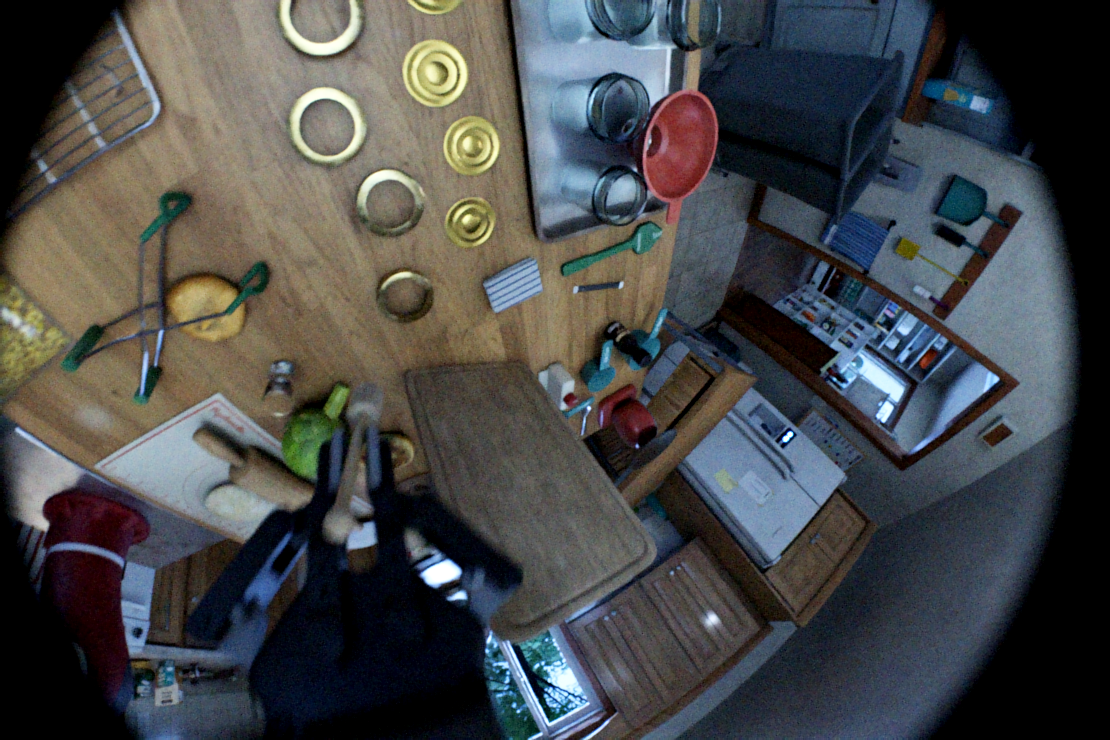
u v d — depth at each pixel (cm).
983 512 83.5
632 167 40.7
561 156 35.4
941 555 92.9
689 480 191.5
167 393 28.0
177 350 26.4
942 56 56.2
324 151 24.0
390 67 21.8
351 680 6.9
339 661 6.9
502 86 27.3
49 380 17.6
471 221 35.9
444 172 30.9
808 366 226.1
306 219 27.0
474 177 32.8
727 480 173.1
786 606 129.6
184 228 20.8
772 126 92.3
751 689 129.8
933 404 249.5
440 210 33.5
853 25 71.9
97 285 17.8
